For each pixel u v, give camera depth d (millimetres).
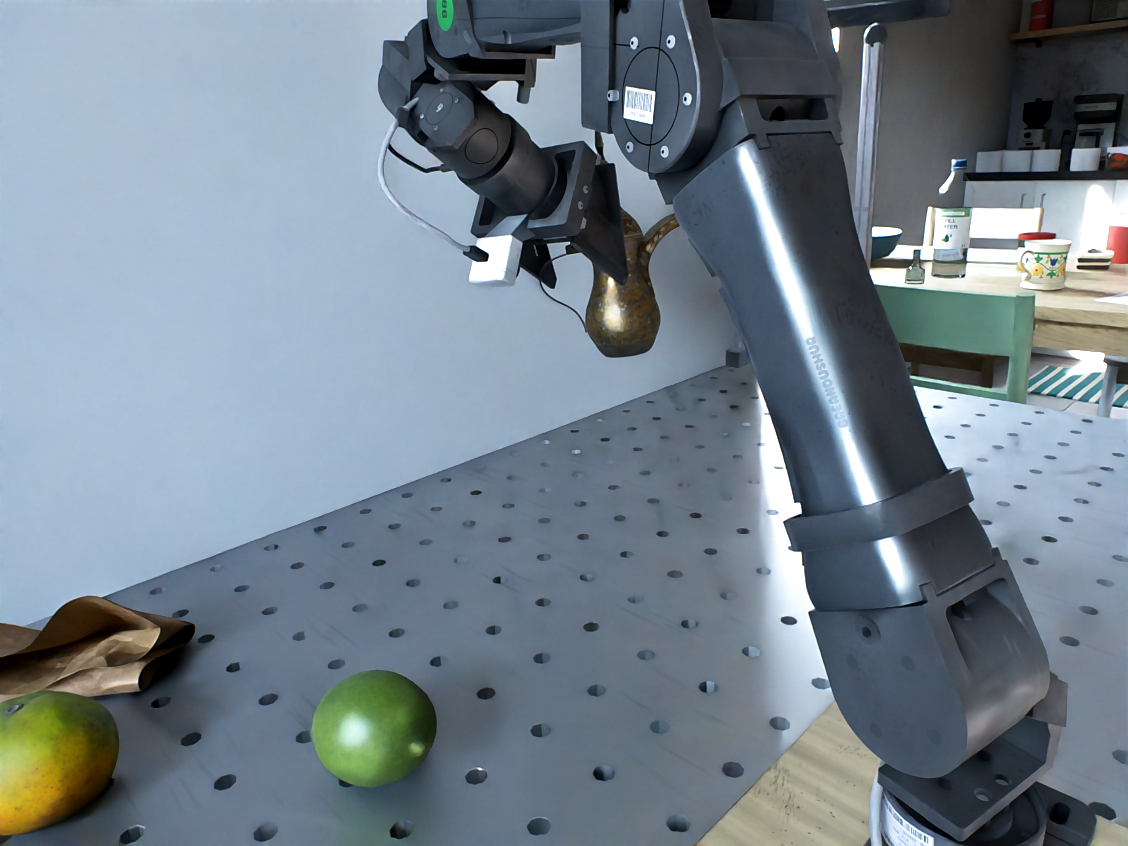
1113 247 2036
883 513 295
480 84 584
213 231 673
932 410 1018
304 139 714
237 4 652
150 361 656
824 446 314
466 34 482
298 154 712
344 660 564
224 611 634
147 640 573
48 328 600
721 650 554
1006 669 297
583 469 884
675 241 1124
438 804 433
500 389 940
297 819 427
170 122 633
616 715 495
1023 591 606
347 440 805
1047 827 369
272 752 477
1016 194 3820
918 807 307
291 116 701
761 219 316
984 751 329
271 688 537
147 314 648
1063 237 3726
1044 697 314
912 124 3416
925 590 291
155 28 613
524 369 962
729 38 319
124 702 529
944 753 293
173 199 645
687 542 708
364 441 819
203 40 639
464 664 552
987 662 294
